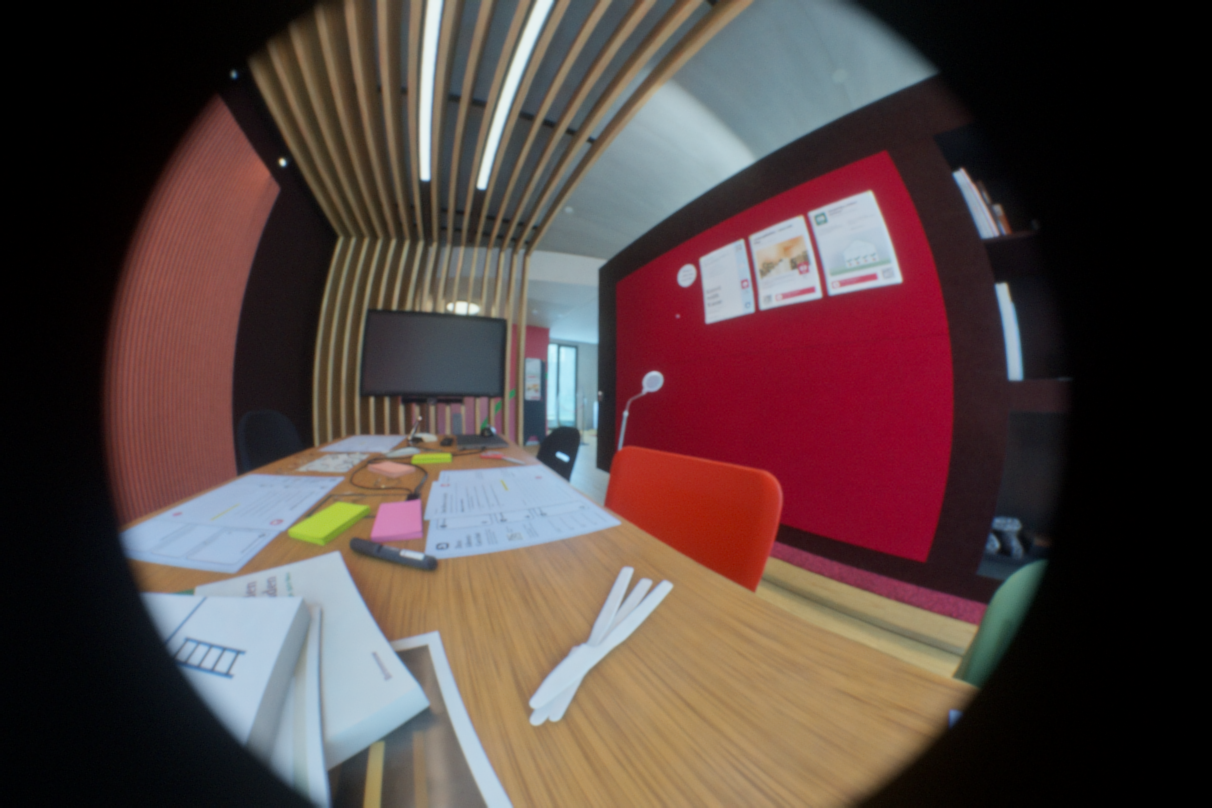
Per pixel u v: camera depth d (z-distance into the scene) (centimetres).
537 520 40.0
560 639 16.5
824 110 65.5
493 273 291.9
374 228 192.3
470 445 95.2
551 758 6.5
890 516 50.6
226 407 69.8
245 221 56.7
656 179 175.2
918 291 41.8
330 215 135.7
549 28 44.4
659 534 52.7
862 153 42.8
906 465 48.3
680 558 28.6
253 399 94.9
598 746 7.3
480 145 114.6
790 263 85.5
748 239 102.2
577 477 303.9
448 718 7.8
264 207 67.0
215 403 61.0
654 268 166.6
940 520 34.4
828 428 76.4
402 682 8.1
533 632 17.1
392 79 53.4
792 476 88.8
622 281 201.2
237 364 77.9
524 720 8.9
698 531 45.5
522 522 38.9
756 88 71.1
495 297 267.0
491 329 257.1
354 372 208.8
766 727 6.5
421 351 223.0
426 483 52.9
